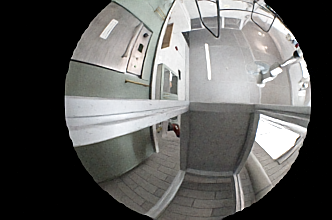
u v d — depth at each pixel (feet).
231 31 10.259
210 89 11.719
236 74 10.462
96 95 0.518
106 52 0.550
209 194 0.518
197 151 1.090
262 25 6.119
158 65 3.618
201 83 12.156
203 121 1.085
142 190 0.446
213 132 1.035
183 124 1.042
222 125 1.001
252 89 9.569
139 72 1.401
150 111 0.365
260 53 8.517
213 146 1.020
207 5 3.871
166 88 4.582
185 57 10.383
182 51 9.461
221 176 0.806
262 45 8.027
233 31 10.111
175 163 1.521
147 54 1.515
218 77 11.367
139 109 0.270
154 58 1.739
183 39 9.716
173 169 1.285
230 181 0.716
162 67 3.536
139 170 0.983
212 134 1.037
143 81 1.515
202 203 0.316
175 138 3.073
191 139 1.128
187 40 11.491
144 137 1.458
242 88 10.158
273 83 7.854
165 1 1.280
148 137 1.586
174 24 5.013
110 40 0.518
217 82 11.410
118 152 0.720
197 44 12.471
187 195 0.541
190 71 12.743
